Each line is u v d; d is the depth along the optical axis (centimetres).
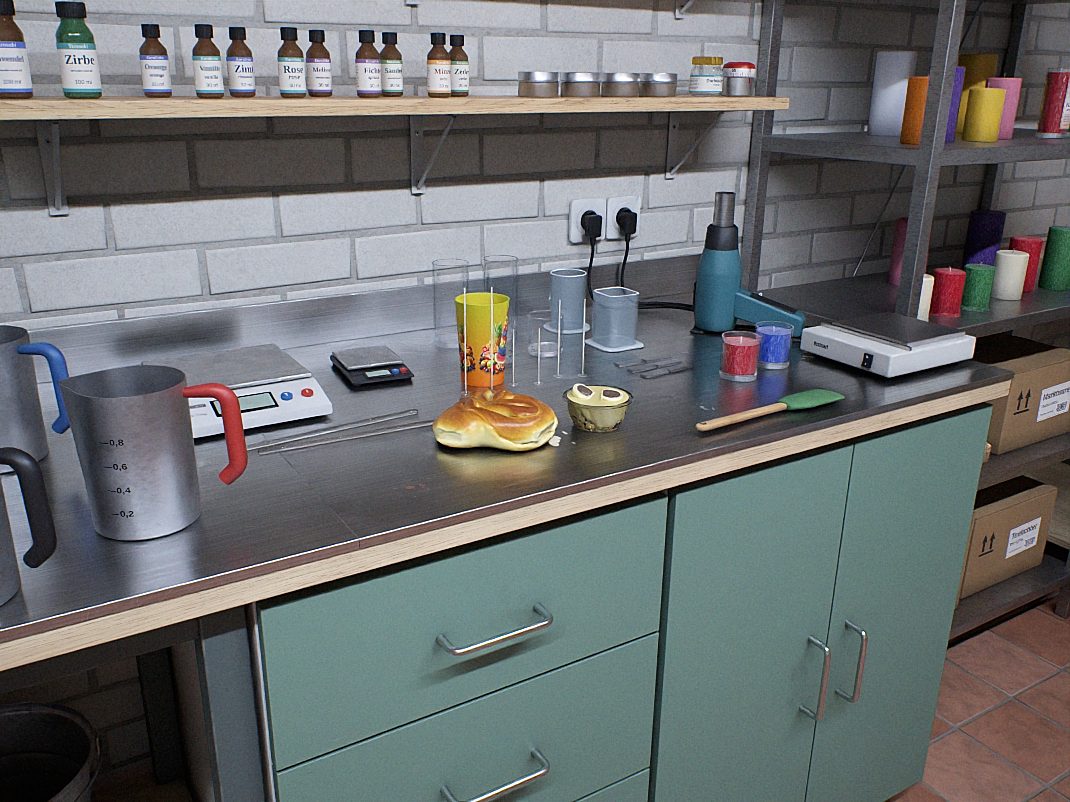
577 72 155.8
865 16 204.4
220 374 127.0
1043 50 241.6
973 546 222.3
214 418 117.4
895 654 157.9
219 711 94.5
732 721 138.6
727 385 139.5
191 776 160.6
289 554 89.4
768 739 145.1
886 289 212.9
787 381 141.7
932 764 192.5
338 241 155.7
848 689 153.2
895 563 149.6
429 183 161.4
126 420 87.1
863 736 160.2
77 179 132.6
